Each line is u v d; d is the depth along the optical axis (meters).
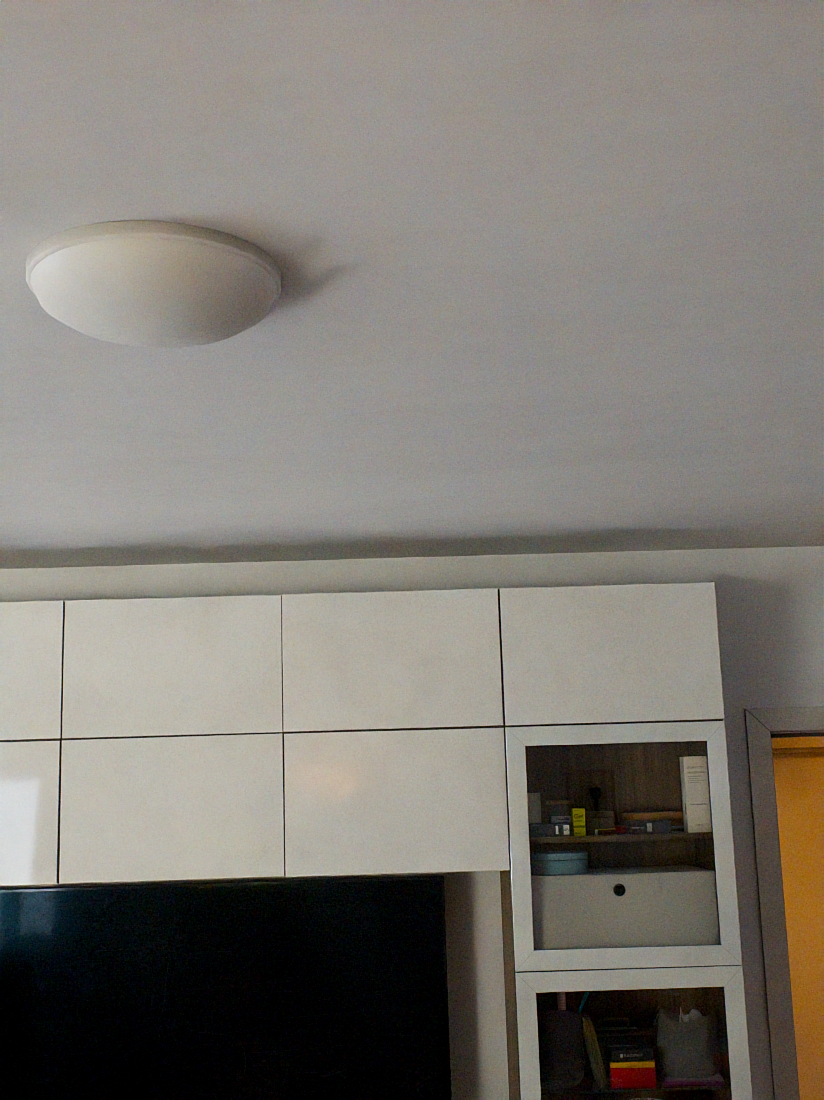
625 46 1.314
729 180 1.609
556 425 2.654
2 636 3.583
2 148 1.479
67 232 1.690
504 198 1.640
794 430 2.744
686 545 3.992
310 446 2.756
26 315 1.980
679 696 3.560
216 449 2.757
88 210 1.639
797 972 5.000
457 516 3.484
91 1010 3.661
